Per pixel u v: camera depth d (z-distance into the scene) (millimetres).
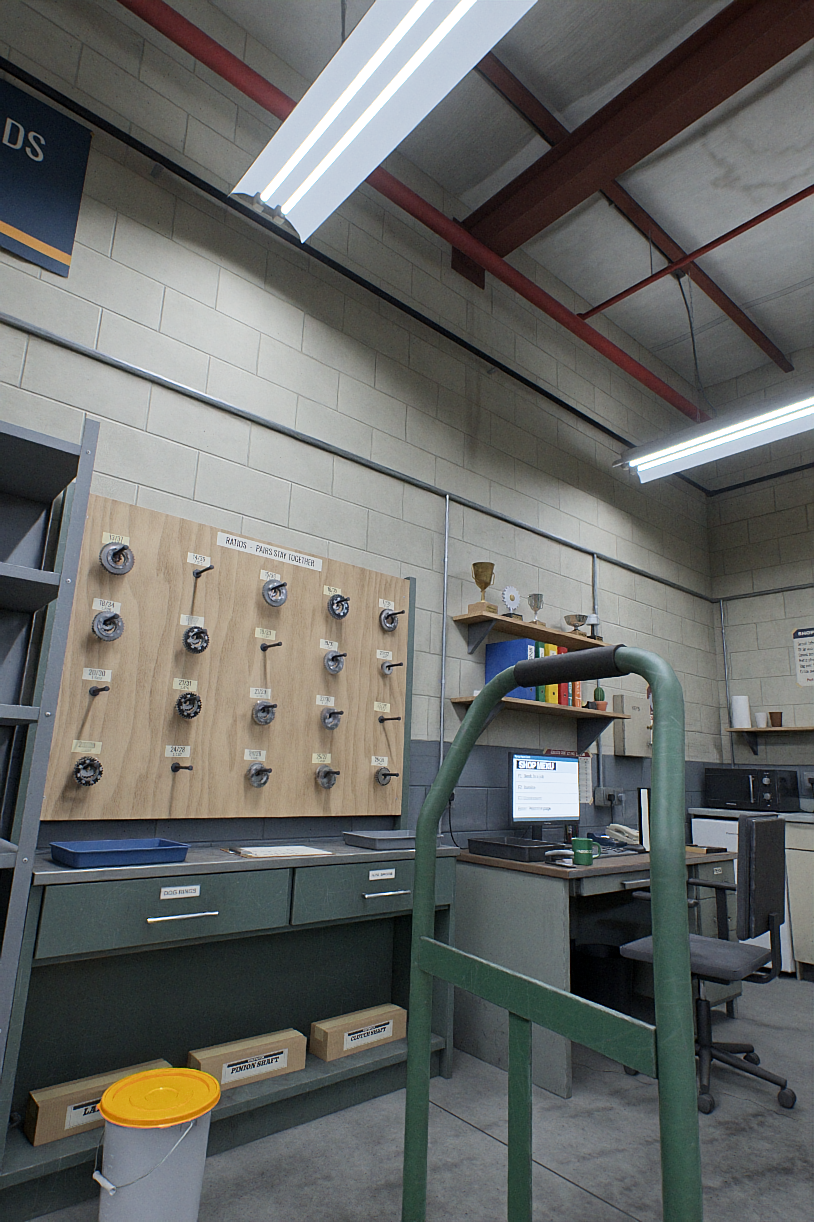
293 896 2140
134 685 2213
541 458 4021
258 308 2837
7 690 2007
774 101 3196
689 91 2783
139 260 2516
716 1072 2589
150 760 2211
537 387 3952
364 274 3277
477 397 3709
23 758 1976
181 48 2776
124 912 1804
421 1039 756
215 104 2847
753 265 4240
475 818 3228
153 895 1859
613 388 4712
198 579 2414
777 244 4053
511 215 3607
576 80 3163
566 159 3361
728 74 2710
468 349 3605
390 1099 2279
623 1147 2037
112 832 2164
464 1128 2111
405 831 2755
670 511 5000
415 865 805
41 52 2388
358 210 3315
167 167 2571
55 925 1695
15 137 2265
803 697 4633
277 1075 2131
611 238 4079
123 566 2194
